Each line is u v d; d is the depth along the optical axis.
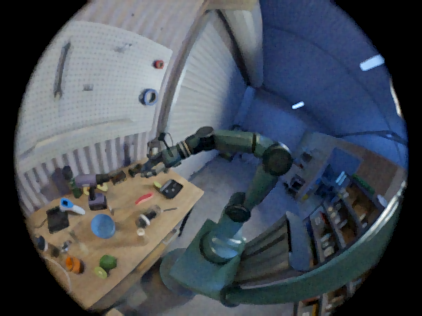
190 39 0.562
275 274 0.146
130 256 0.290
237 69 1.505
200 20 0.465
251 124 5.360
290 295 0.058
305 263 0.127
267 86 4.129
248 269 0.233
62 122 0.191
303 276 0.074
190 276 0.215
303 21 0.521
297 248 0.167
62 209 0.170
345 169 3.507
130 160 0.766
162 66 0.530
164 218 0.538
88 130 0.321
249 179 3.089
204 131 0.343
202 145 0.357
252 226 1.698
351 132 2.251
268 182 0.298
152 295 0.450
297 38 1.102
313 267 0.687
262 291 0.108
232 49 1.103
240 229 0.351
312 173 2.677
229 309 0.471
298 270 0.114
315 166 2.653
